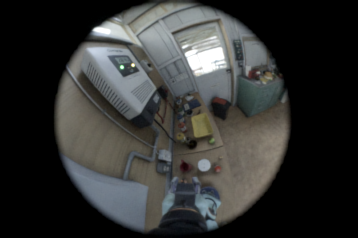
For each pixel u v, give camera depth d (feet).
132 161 0.874
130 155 0.834
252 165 1.727
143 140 1.266
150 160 1.140
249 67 1.933
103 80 0.508
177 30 1.738
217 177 1.094
